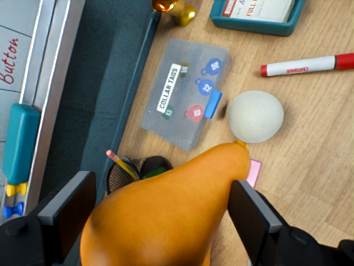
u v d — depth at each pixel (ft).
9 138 0.743
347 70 0.742
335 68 0.737
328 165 0.773
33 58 0.760
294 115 0.843
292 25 0.776
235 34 0.989
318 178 0.790
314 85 0.803
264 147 0.908
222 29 1.027
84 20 0.912
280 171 0.869
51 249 0.205
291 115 0.849
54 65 0.668
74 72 0.979
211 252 1.041
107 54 1.086
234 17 0.958
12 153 0.723
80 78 1.018
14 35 0.694
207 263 0.925
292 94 0.848
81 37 0.935
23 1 0.674
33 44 0.741
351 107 0.735
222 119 1.022
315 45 0.801
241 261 0.953
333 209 0.760
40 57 0.779
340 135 0.753
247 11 0.924
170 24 1.211
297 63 0.790
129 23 1.115
